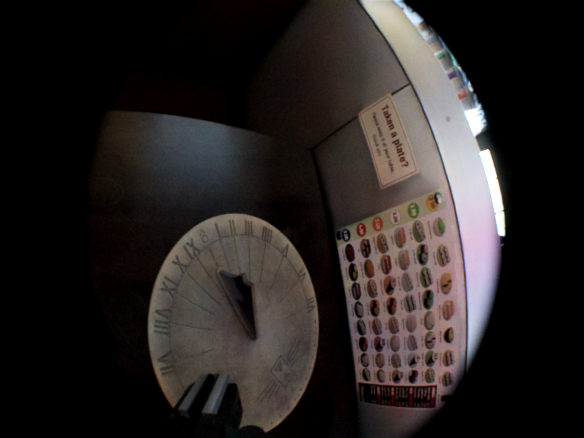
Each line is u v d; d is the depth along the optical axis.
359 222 0.332
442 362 0.205
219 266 0.208
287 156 0.343
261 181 0.288
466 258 0.193
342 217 0.374
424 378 0.225
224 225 0.224
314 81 0.405
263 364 0.214
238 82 0.686
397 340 0.273
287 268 0.278
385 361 0.286
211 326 0.185
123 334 0.121
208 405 0.064
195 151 0.221
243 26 0.410
